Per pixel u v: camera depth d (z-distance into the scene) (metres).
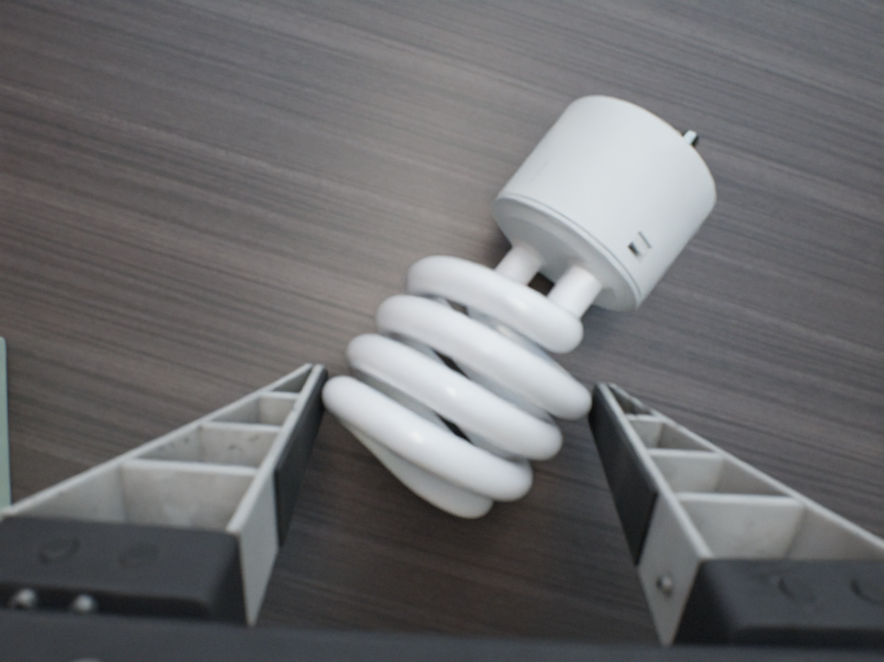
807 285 0.184
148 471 0.099
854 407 0.182
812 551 0.102
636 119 0.133
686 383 0.180
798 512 0.102
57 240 0.172
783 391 0.181
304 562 0.170
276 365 0.173
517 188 0.140
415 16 0.182
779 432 0.181
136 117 0.175
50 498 0.089
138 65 0.176
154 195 0.174
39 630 0.062
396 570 0.172
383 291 0.176
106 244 0.173
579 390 0.131
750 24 0.188
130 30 0.177
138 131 0.175
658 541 0.103
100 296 0.172
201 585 0.076
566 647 0.066
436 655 0.064
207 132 0.176
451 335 0.123
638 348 0.180
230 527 0.085
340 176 0.178
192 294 0.173
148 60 0.177
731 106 0.186
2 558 0.076
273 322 0.174
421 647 0.065
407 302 0.131
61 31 0.176
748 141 0.186
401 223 0.178
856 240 0.186
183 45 0.178
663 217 0.133
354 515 0.172
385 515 0.172
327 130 0.178
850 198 0.187
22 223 0.172
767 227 0.184
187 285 0.173
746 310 0.182
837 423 0.182
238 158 0.176
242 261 0.175
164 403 0.171
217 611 0.077
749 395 0.181
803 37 0.189
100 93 0.175
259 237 0.175
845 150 0.187
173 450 0.108
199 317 0.173
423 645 0.065
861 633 0.077
